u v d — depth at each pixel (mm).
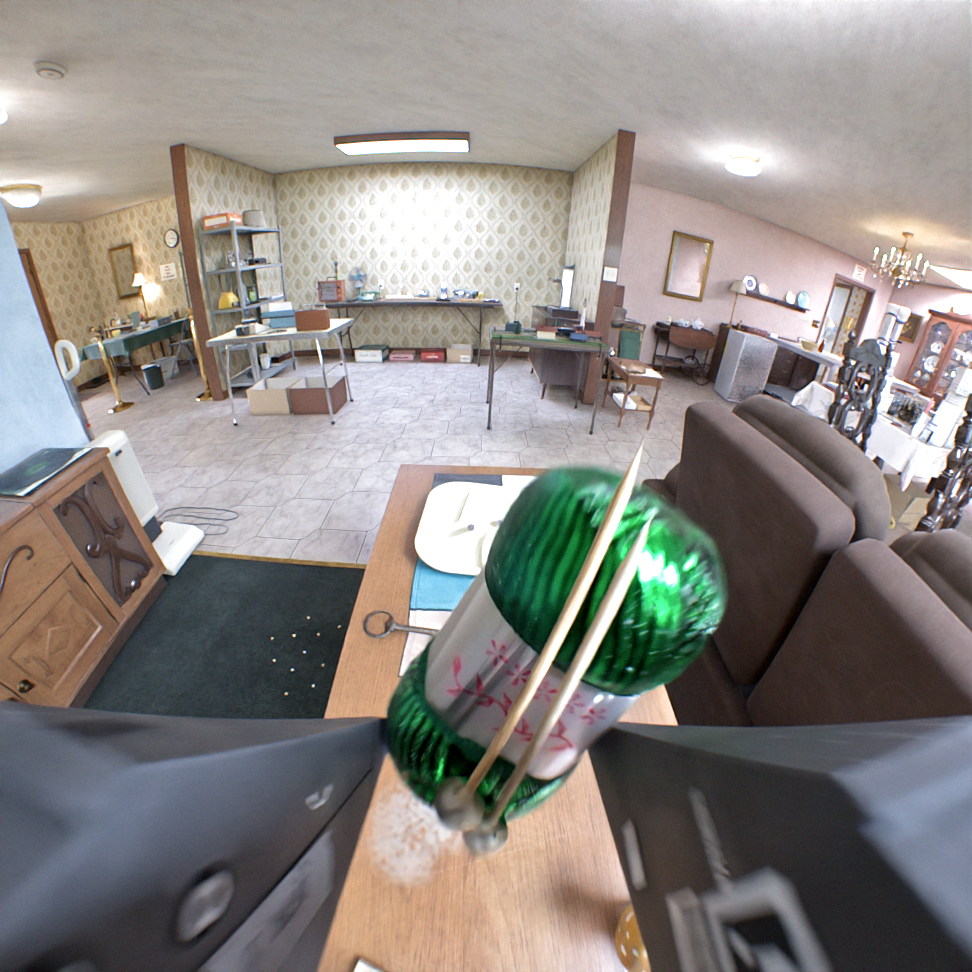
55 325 3111
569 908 237
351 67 1382
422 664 94
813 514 489
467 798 66
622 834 62
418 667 95
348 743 67
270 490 2009
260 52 1094
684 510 984
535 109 1997
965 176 1075
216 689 1007
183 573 1404
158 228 3391
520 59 1360
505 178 3597
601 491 68
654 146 2360
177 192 2109
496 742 63
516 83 1634
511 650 70
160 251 3565
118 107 1174
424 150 2837
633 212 3818
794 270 4096
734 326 4580
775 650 641
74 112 1062
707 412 818
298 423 2800
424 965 191
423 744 76
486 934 217
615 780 72
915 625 298
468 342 4726
